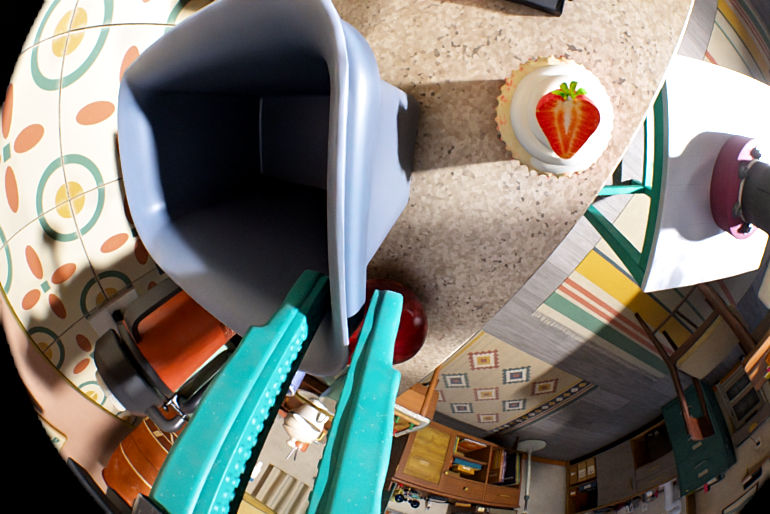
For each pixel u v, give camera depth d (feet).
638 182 2.605
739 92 0.495
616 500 2.771
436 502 3.629
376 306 0.274
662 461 2.640
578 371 4.162
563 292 3.656
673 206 0.854
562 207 0.556
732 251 0.760
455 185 0.610
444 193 0.624
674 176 0.812
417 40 0.508
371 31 0.523
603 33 0.385
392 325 0.255
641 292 3.252
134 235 0.729
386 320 0.256
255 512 1.180
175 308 0.696
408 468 4.065
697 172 0.755
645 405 4.085
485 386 4.908
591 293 3.527
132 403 0.324
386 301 0.282
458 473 4.911
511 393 4.819
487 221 0.619
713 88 0.578
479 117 0.540
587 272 3.434
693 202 0.805
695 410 2.759
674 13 0.284
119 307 0.655
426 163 0.610
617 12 0.351
